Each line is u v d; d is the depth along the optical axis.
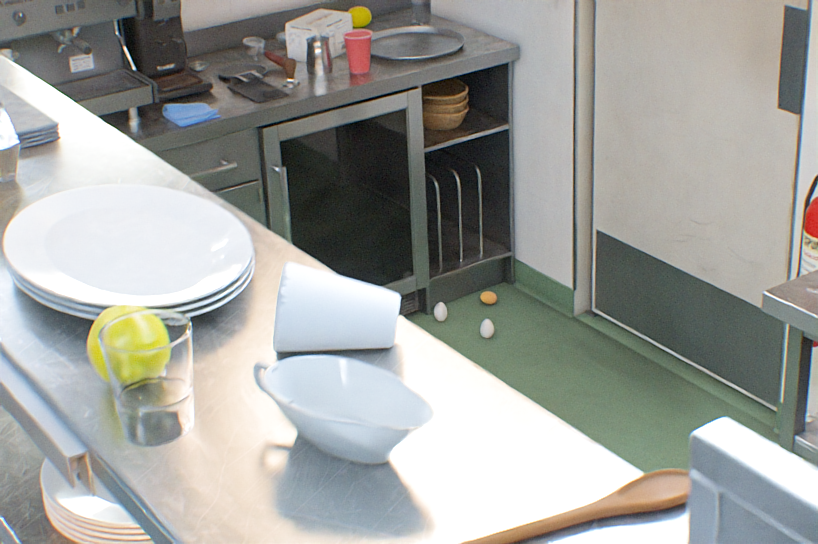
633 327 4.734
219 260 1.530
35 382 1.369
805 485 0.849
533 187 4.894
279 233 4.455
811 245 3.651
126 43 4.432
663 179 4.403
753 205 4.108
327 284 1.366
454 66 4.600
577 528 1.120
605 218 4.699
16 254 1.549
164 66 4.431
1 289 1.552
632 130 4.461
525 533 1.104
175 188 1.794
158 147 4.092
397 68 4.551
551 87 4.654
